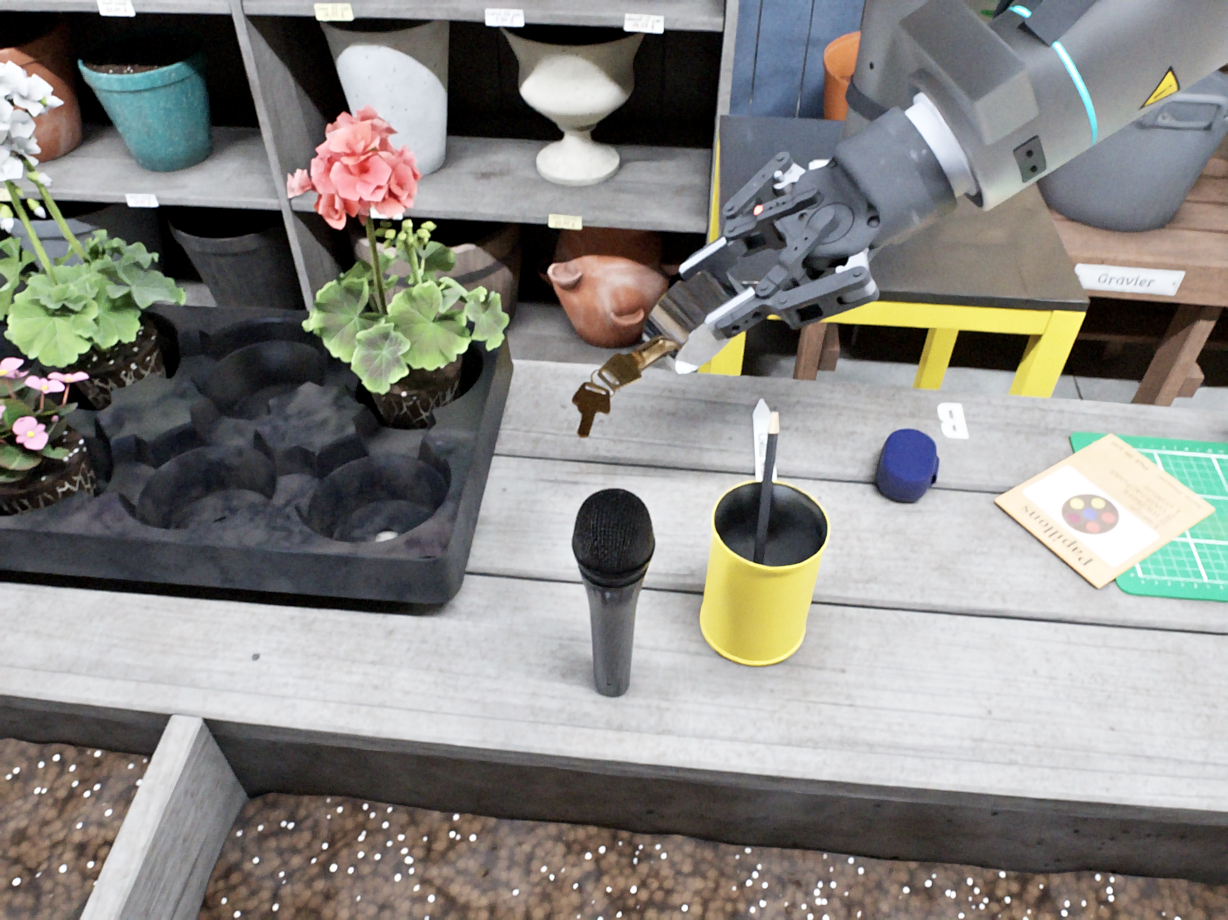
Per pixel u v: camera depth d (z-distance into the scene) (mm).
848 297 593
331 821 681
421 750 631
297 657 676
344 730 626
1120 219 1792
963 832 638
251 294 2151
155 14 2062
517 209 1852
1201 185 1947
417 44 1722
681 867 665
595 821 679
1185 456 817
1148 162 1690
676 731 638
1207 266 1746
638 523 534
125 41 1923
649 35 1997
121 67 1833
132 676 664
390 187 638
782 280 611
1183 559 737
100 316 744
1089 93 544
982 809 613
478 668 671
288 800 695
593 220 1838
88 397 812
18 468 669
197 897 637
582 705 651
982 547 749
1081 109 549
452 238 2334
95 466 787
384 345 707
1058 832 626
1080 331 2056
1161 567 732
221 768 663
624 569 542
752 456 819
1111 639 689
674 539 754
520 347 2193
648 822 672
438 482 745
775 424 618
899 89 1051
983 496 787
